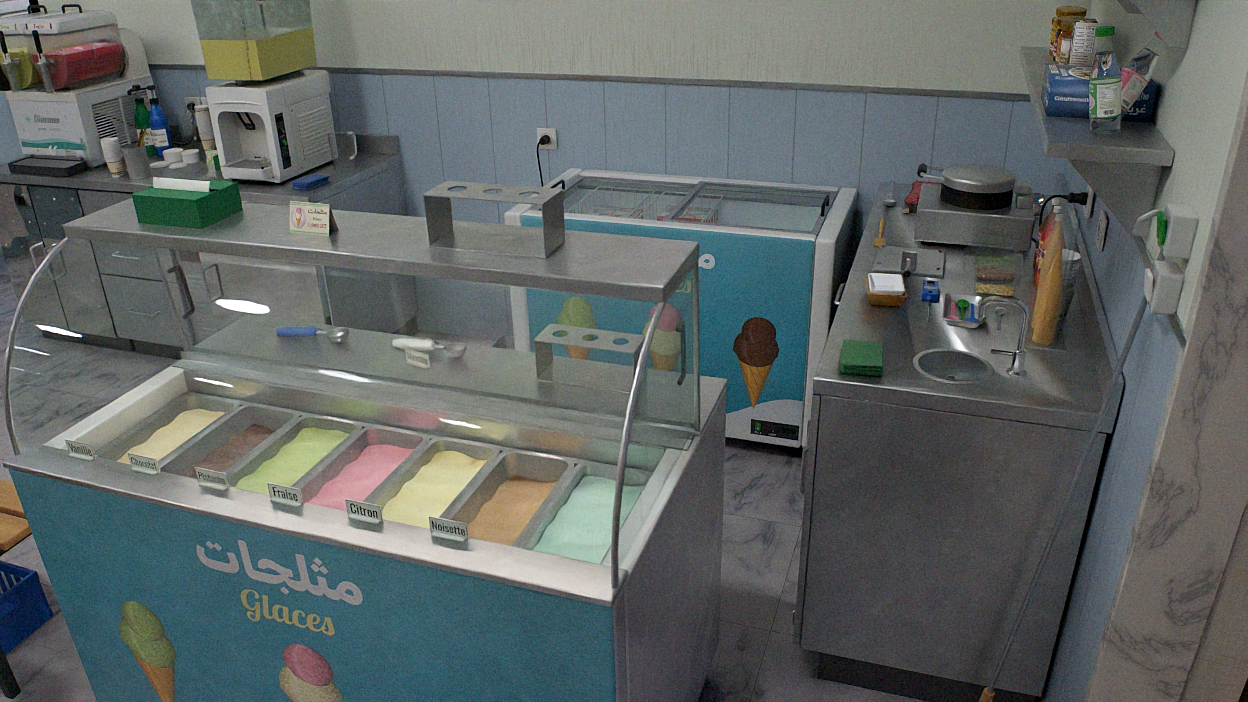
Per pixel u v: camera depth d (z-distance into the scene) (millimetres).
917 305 2395
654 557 1648
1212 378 1434
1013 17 3078
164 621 1877
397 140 4038
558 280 1559
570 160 3831
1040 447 1951
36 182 3958
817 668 2463
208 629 1836
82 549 1868
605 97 3667
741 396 3289
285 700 1852
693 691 2159
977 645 2213
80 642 2030
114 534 1806
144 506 1733
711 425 1969
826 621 2329
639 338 2042
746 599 2714
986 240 2617
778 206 3522
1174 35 1641
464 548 1557
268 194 3569
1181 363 1443
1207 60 1503
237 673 1868
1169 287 1510
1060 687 2072
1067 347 2159
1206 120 1473
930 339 2215
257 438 2116
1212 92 1454
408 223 1826
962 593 2165
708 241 3082
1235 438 1460
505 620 1537
